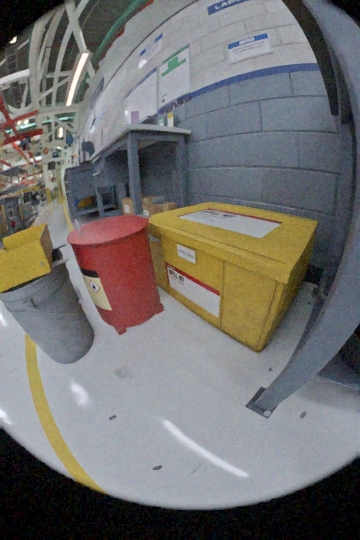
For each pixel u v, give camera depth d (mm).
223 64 691
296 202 760
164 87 1088
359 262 106
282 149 717
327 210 651
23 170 2415
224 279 496
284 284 362
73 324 417
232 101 789
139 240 530
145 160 1631
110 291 496
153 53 1008
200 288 597
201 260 547
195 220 712
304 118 566
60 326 362
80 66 1399
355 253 108
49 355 346
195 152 1133
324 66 168
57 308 361
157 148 1297
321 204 666
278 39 376
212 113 917
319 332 149
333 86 238
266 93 633
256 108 714
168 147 1319
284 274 340
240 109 780
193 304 670
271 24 312
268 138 745
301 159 666
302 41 298
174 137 1043
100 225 526
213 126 952
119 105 1769
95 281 476
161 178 1516
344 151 436
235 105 792
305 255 561
